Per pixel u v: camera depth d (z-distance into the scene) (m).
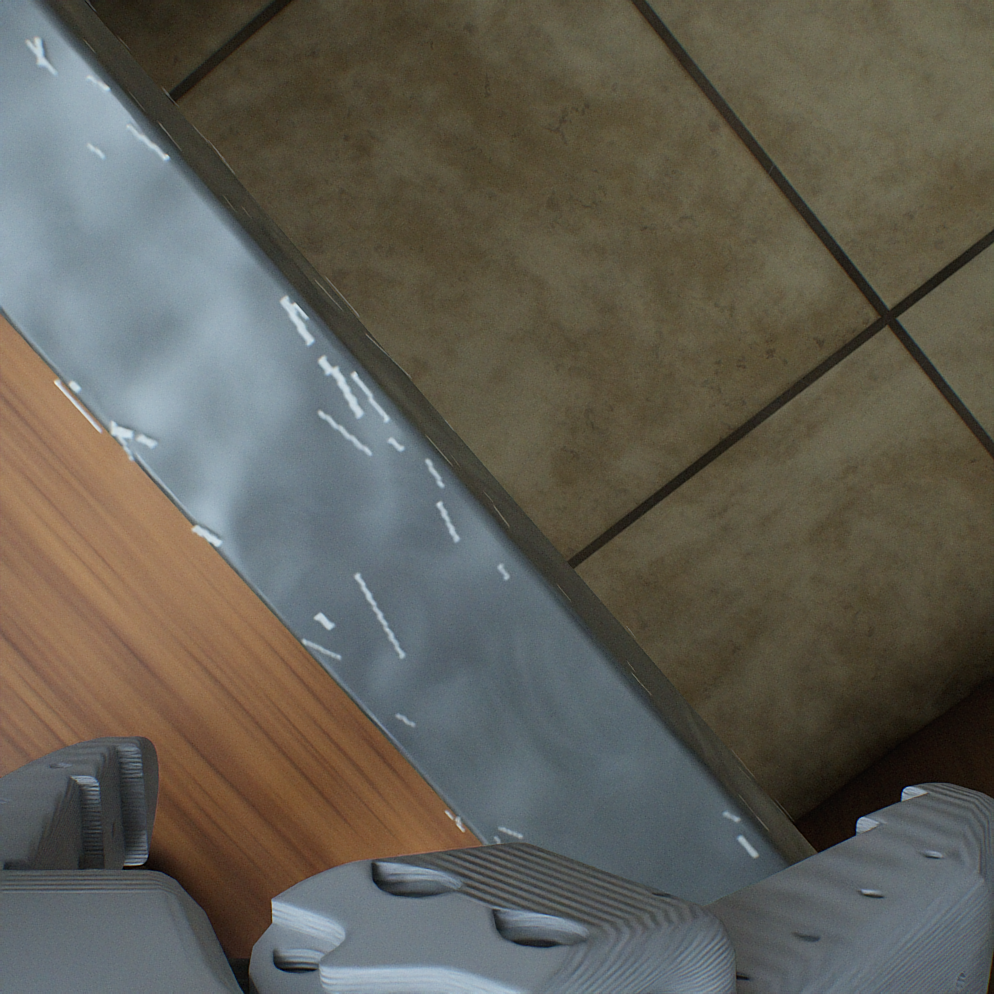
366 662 0.313
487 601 0.310
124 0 1.137
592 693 0.314
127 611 0.312
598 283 1.179
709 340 1.188
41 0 0.287
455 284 1.180
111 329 0.299
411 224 1.170
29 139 0.291
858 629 1.236
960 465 1.207
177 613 0.312
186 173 0.293
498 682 0.314
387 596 0.310
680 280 1.178
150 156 0.292
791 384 1.194
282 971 0.137
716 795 0.319
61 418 0.304
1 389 0.302
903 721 1.252
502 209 1.167
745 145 1.156
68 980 0.133
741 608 1.233
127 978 0.133
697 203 1.165
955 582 1.227
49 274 0.297
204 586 0.311
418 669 0.313
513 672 0.313
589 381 1.195
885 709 1.250
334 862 0.323
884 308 1.181
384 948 0.136
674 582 1.229
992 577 1.226
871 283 1.177
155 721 0.317
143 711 0.316
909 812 0.195
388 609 0.311
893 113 1.150
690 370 1.193
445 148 1.158
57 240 0.295
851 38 1.139
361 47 1.143
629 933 0.141
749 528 1.219
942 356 1.189
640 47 1.142
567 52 1.143
